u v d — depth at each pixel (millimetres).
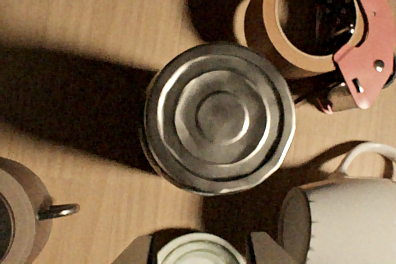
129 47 419
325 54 412
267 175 253
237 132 253
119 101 417
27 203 345
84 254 409
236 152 253
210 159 251
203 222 422
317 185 367
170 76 248
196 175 249
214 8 430
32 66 409
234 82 254
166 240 417
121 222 413
